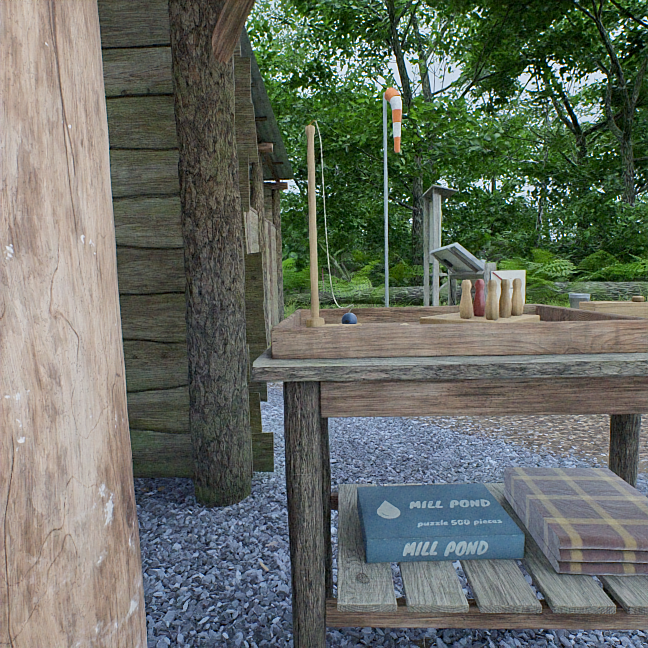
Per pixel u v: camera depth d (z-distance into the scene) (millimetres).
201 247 1550
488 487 1113
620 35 14664
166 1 1679
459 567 1274
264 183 6252
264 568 1287
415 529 850
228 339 1598
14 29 346
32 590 387
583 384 686
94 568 428
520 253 22287
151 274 1791
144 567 1320
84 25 404
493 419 2553
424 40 12143
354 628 1066
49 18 368
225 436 1629
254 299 1817
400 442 2249
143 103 1725
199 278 1562
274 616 1101
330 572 1142
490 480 1798
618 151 13658
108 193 451
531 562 821
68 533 406
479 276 3585
